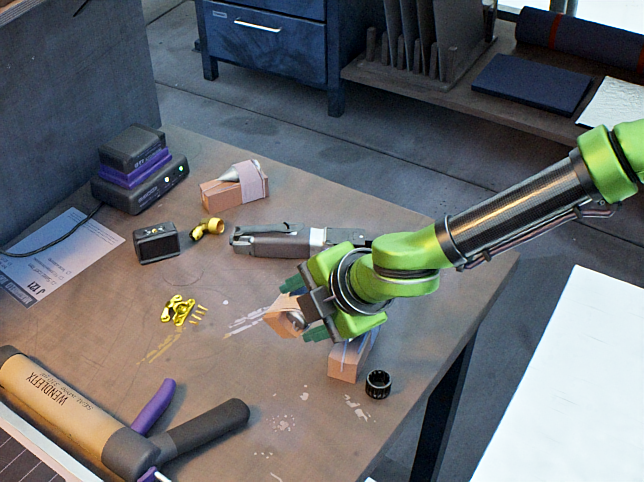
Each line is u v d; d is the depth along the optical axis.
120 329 1.115
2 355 1.048
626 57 2.294
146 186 1.278
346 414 0.924
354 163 2.629
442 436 1.310
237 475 0.898
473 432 1.775
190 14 3.772
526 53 2.551
